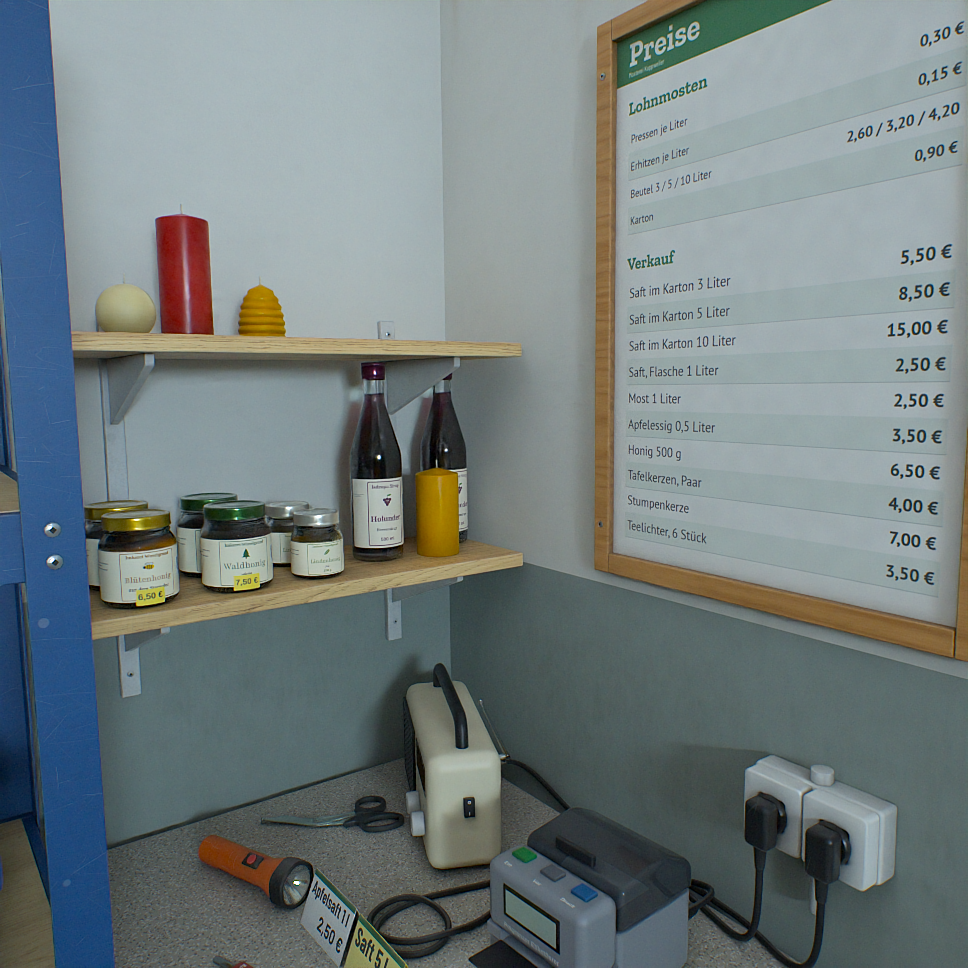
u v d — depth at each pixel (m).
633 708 1.032
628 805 1.052
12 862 0.887
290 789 1.221
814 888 0.813
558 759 1.160
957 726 0.712
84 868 0.612
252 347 0.905
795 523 0.816
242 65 1.088
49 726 0.589
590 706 1.097
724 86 0.843
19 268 0.553
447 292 1.294
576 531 1.092
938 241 0.686
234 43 1.079
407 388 1.193
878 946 0.788
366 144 1.201
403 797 1.179
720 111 0.849
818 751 0.824
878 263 0.728
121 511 0.925
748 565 0.865
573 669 1.119
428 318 1.288
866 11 0.720
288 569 1.066
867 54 0.722
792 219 0.793
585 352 1.052
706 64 0.859
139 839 1.099
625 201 0.965
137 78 1.015
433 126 1.263
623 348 0.986
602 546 1.028
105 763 1.065
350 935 0.884
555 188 1.073
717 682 0.921
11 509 0.582
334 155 1.174
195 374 1.088
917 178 0.696
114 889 0.970
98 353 0.868
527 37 1.095
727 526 0.883
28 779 0.993
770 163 0.807
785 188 0.796
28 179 0.552
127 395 0.939
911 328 0.709
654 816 1.016
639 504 0.985
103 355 0.920
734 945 0.861
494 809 0.985
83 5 0.974
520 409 1.168
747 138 0.826
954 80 0.666
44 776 0.590
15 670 0.974
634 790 1.041
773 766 0.838
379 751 1.306
